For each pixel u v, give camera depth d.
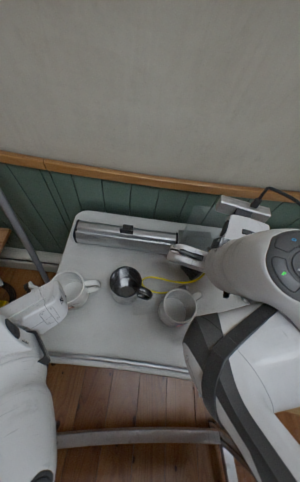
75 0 0.357
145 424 1.096
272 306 0.258
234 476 0.949
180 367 0.560
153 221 0.757
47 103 0.488
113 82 0.434
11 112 0.520
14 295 1.318
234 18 0.353
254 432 0.188
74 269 0.655
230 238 0.352
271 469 0.172
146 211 0.771
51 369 1.165
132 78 0.425
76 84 0.447
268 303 0.247
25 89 0.472
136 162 0.592
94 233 0.650
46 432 0.257
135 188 0.670
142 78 0.423
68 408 1.103
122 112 0.480
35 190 0.743
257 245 0.231
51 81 0.450
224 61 0.392
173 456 1.061
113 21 0.367
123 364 0.553
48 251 1.220
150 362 0.559
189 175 0.612
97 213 0.756
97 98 0.463
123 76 0.424
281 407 0.229
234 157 0.548
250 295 0.259
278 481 0.168
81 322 0.589
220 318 0.264
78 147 0.574
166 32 0.369
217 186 0.620
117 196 0.715
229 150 0.532
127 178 0.625
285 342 0.230
